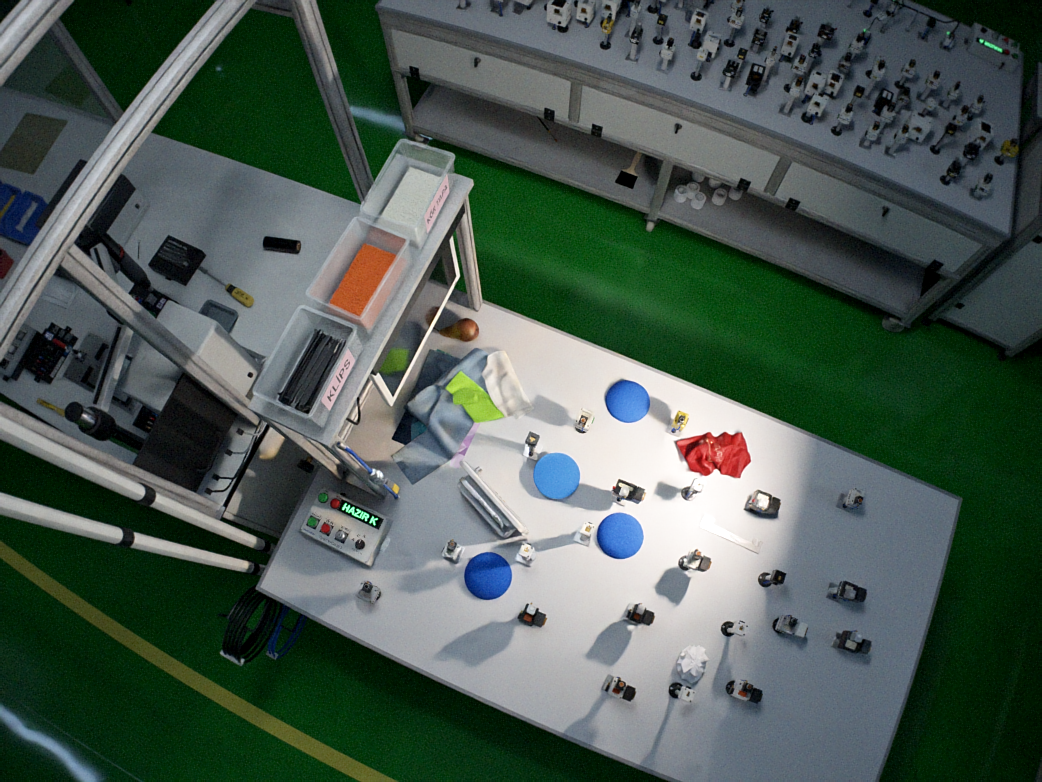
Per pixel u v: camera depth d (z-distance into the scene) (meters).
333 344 1.355
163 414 1.448
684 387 1.996
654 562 1.844
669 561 1.844
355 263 1.410
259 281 1.985
